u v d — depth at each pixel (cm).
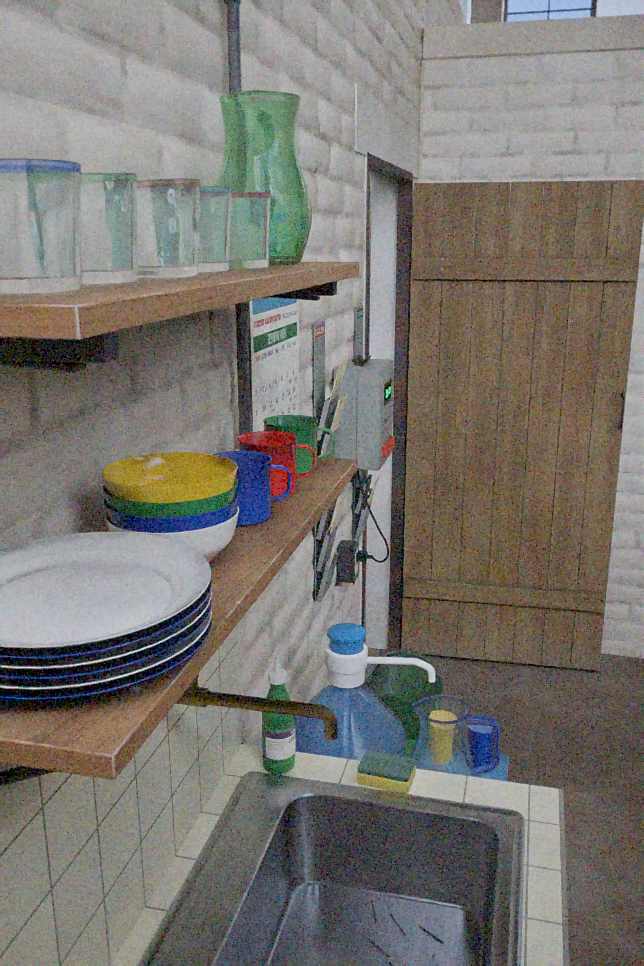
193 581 77.3
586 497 348.8
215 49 132.9
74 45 94.0
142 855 123.2
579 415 340.5
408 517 366.8
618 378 333.6
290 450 122.0
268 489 112.0
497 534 360.8
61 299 57.5
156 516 90.1
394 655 284.8
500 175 344.1
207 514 91.5
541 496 352.5
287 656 199.1
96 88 99.2
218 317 142.7
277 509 117.7
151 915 123.9
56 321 53.8
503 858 134.6
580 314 330.0
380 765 153.3
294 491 124.7
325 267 114.2
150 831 125.5
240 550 102.5
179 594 75.9
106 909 113.0
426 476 360.2
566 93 330.0
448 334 342.3
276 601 187.3
